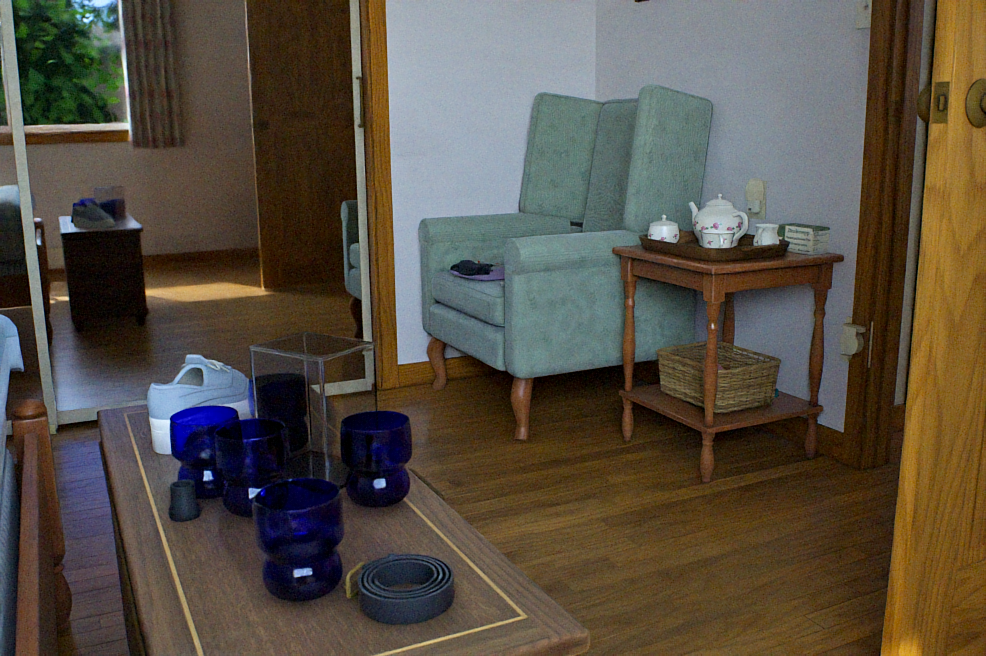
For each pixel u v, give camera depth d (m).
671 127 2.742
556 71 3.380
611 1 3.305
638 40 3.186
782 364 2.721
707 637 1.677
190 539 1.009
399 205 3.212
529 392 2.696
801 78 2.526
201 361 1.359
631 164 2.730
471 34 3.207
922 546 1.355
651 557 1.998
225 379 1.391
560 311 2.661
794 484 2.387
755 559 1.978
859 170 2.380
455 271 3.005
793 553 2.002
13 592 1.266
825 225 2.508
